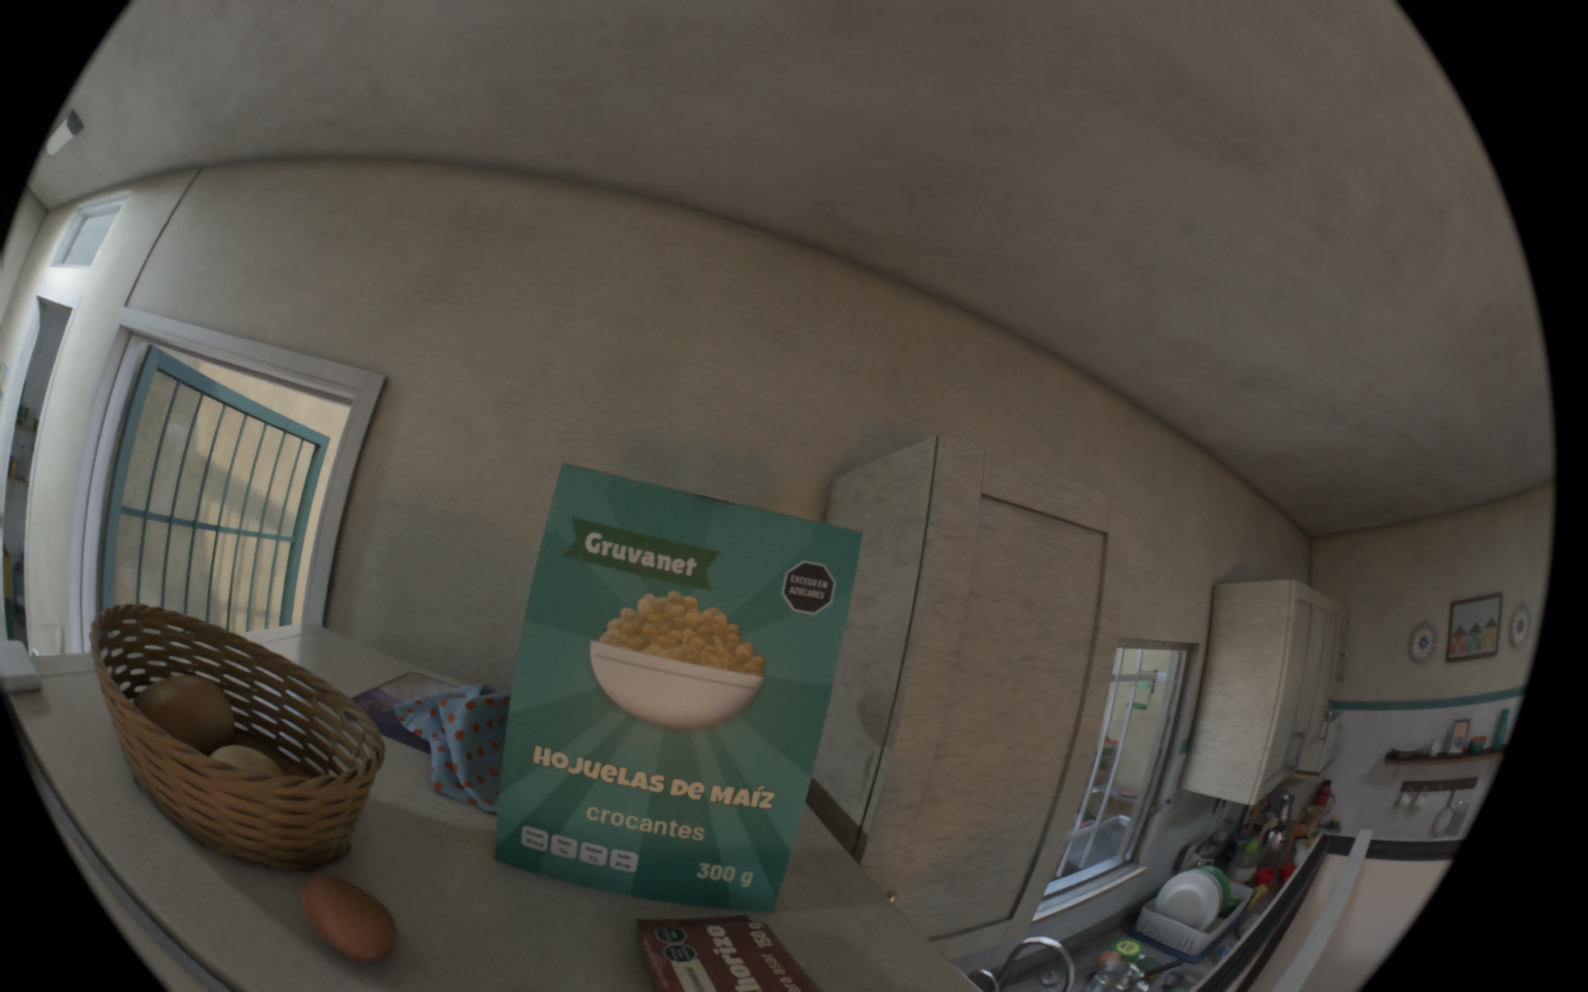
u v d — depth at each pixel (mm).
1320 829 729
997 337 986
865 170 671
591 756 249
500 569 658
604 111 615
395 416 645
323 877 99
